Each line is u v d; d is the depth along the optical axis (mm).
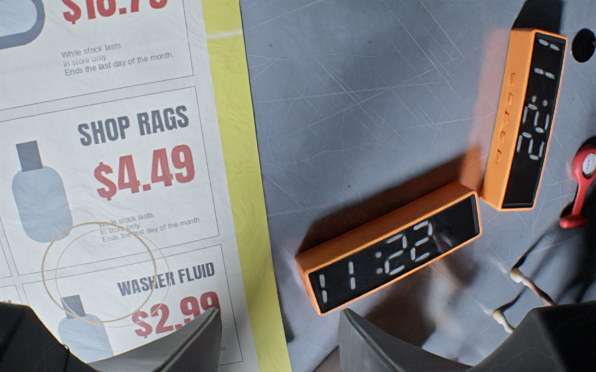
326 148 348
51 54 280
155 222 320
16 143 284
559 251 445
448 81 364
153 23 295
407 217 356
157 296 331
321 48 332
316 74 334
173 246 327
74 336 320
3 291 300
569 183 428
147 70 299
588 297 481
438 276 403
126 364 80
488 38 366
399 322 403
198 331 112
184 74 307
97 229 309
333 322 384
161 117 308
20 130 283
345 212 363
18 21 270
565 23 387
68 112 290
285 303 367
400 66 350
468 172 388
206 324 120
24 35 273
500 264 423
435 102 365
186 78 308
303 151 344
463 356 439
